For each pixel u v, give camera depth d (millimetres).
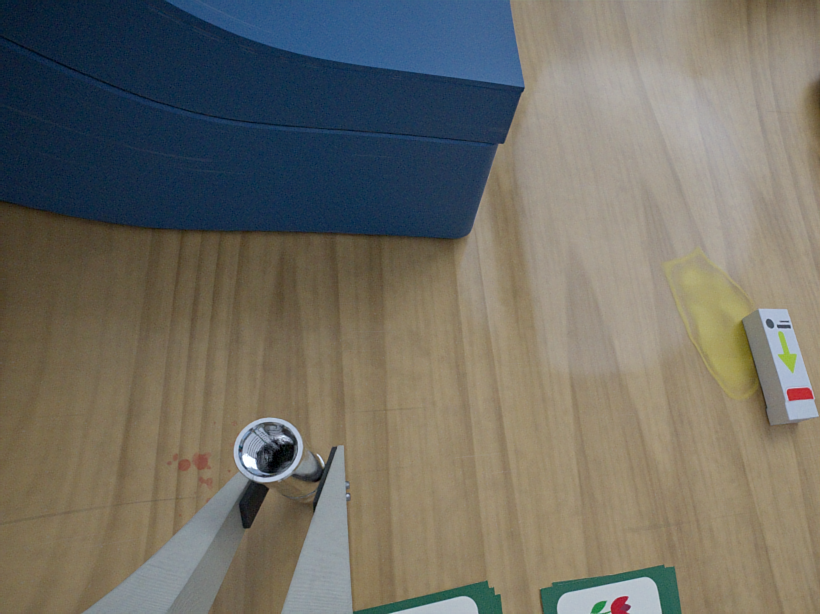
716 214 274
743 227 277
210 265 188
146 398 168
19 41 129
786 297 270
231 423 173
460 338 207
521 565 186
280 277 194
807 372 257
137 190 163
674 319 242
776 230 285
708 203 275
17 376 162
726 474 223
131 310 175
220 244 191
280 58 124
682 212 266
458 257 219
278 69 127
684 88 303
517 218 234
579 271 235
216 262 189
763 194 292
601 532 199
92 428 161
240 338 183
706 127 297
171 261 184
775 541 220
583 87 277
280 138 148
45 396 161
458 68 137
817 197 306
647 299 241
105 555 152
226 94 132
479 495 190
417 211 194
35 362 164
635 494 208
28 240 175
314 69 127
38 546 150
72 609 148
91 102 138
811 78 337
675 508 211
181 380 173
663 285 247
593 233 244
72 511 154
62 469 156
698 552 208
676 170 276
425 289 210
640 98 288
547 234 236
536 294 225
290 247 199
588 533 197
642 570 197
